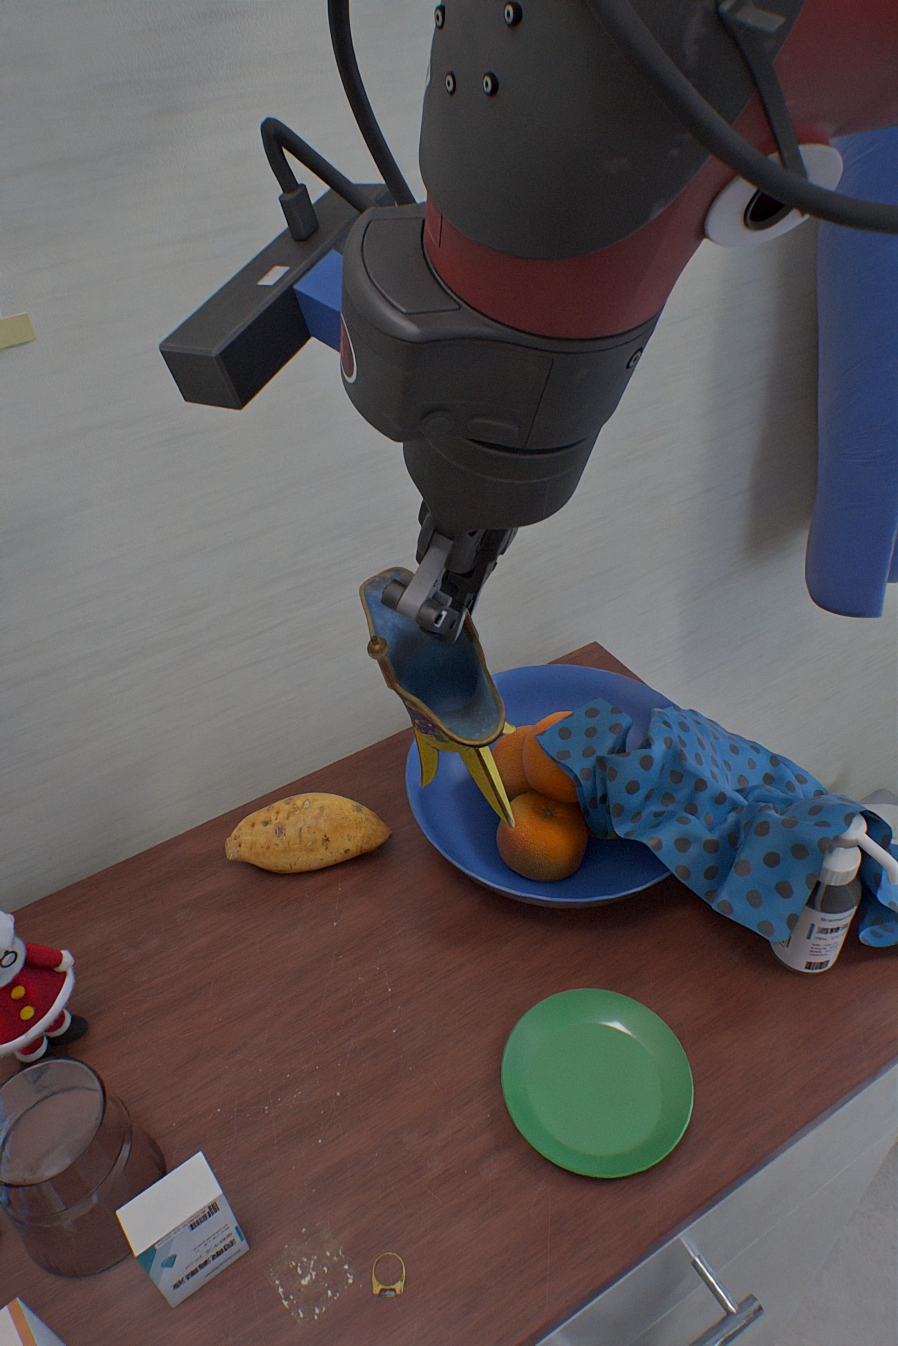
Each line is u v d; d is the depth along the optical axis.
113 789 0.703
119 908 0.684
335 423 0.635
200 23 0.473
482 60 0.236
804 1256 0.829
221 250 0.536
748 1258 0.686
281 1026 0.610
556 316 0.286
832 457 0.814
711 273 0.738
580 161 0.238
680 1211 0.517
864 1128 0.650
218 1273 0.506
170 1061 0.596
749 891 0.555
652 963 0.629
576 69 0.223
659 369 0.764
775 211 0.290
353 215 0.390
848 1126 0.616
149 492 0.592
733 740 0.708
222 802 0.768
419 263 0.305
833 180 0.276
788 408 0.876
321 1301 0.494
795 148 0.253
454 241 0.284
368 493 0.679
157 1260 0.460
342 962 0.642
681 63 0.218
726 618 1.012
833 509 0.837
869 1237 1.309
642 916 0.656
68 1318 0.495
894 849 0.642
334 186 0.376
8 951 0.525
